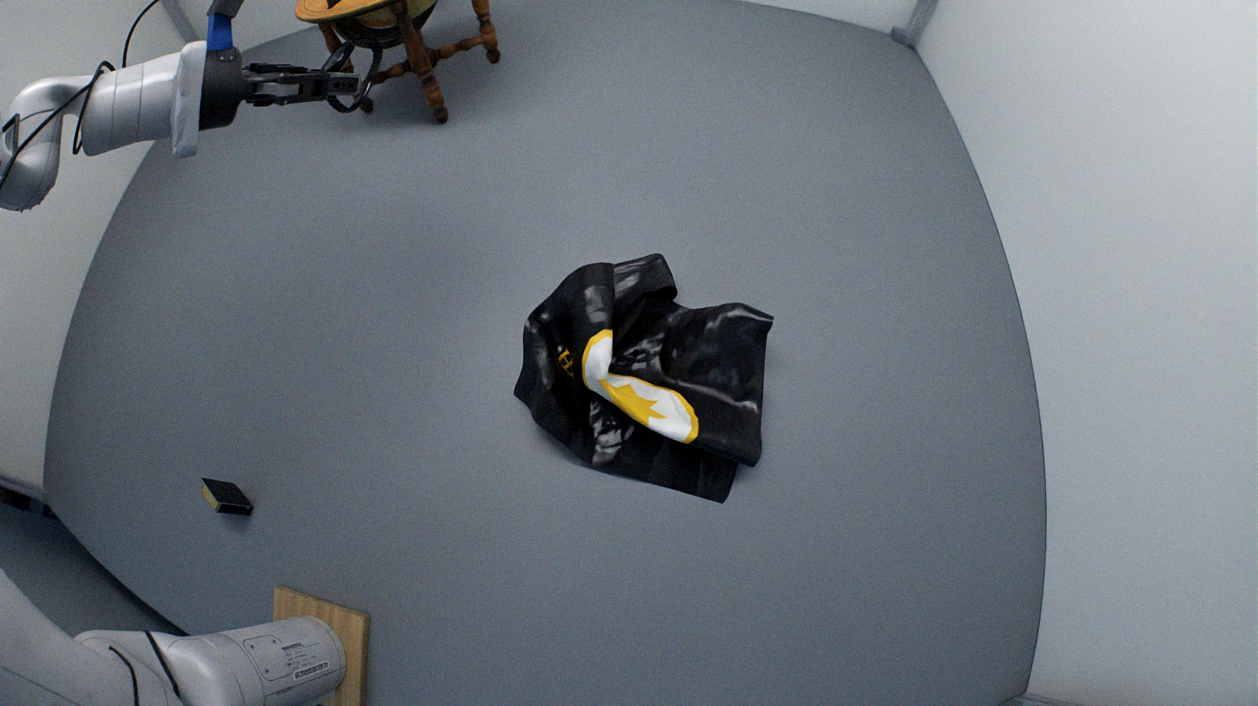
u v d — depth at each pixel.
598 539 0.442
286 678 0.279
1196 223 0.172
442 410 0.488
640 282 0.516
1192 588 0.126
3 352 0.296
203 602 0.398
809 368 0.500
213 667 0.208
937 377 0.494
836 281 0.538
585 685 0.392
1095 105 0.305
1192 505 0.170
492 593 0.424
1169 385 0.240
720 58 0.688
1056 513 0.408
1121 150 0.281
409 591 0.422
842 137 0.625
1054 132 0.407
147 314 0.542
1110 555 0.290
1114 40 0.211
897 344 0.509
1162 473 0.234
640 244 0.555
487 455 0.471
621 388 0.447
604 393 0.414
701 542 0.440
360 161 0.619
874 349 0.507
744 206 0.575
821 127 0.632
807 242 0.557
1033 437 0.464
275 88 0.261
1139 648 0.176
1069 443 0.408
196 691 0.185
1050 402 0.454
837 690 0.380
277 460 0.466
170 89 0.190
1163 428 0.244
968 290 0.535
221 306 0.540
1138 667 0.161
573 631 0.411
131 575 0.395
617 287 0.524
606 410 0.484
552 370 0.456
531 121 0.633
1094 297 0.374
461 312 0.527
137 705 0.100
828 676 0.386
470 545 0.440
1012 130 0.501
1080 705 0.226
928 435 0.471
